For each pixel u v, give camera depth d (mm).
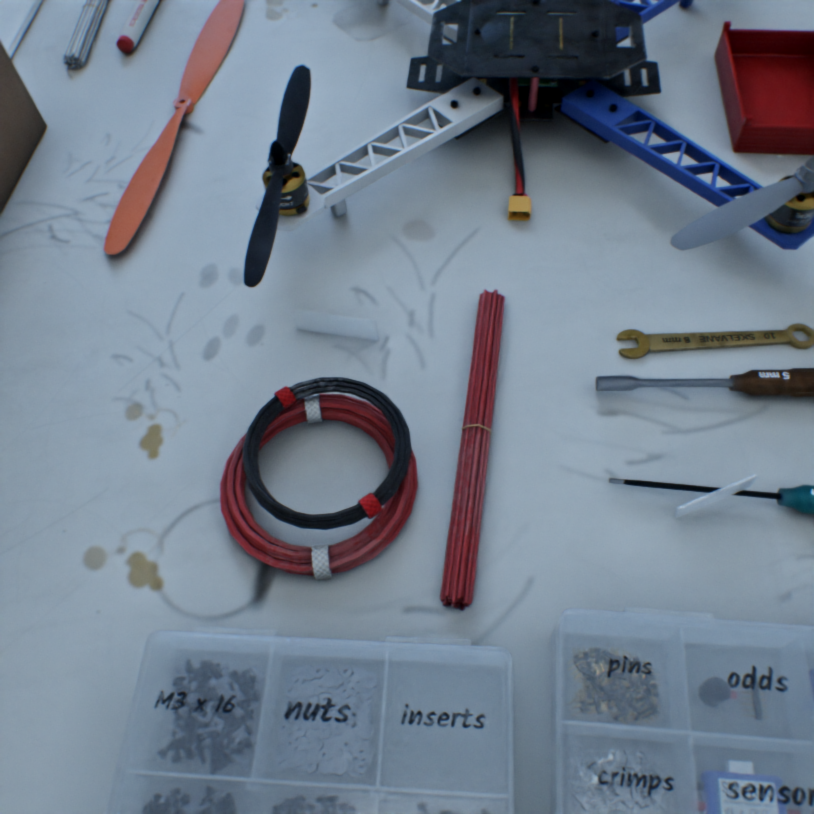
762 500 400
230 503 399
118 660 372
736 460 413
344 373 457
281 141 471
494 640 369
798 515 395
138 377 463
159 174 548
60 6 692
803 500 385
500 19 552
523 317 473
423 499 410
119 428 444
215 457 430
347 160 516
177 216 536
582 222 514
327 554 378
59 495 422
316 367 460
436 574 388
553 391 443
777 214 449
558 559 389
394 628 374
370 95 598
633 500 404
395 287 491
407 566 391
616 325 466
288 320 481
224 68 627
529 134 564
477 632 371
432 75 573
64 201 551
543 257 498
